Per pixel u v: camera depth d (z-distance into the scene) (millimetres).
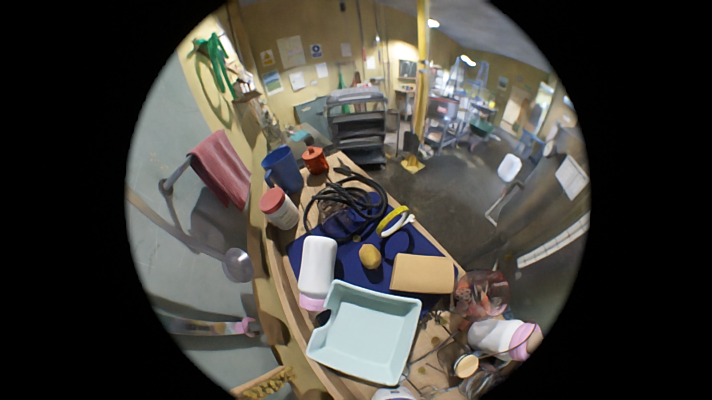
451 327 144
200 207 143
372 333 161
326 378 87
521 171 1510
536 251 211
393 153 2114
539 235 204
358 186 428
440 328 150
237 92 386
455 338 125
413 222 321
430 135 2131
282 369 67
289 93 1783
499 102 2709
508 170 1277
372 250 242
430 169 1764
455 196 1396
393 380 74
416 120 1309
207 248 99
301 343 135
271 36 866
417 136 1382
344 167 502
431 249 265
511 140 2499
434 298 194
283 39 1010
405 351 108
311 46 1331
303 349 126
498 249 488
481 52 1896
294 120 2188
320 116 2123
